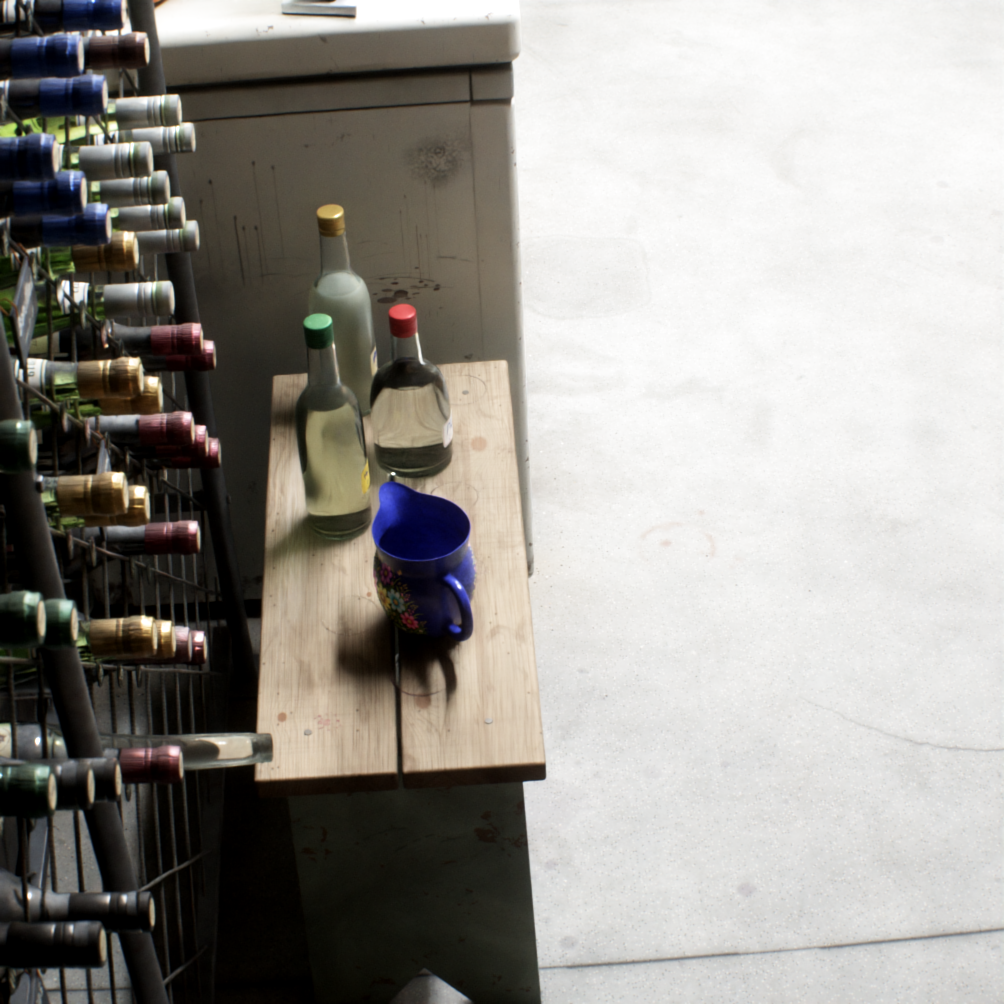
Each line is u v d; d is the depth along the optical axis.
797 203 3.506
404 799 2.033
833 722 2.578
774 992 2.263
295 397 2.391
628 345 3.208
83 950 1.256
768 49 3.940
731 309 3.272
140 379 1.599
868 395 3.088
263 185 2.344
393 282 2.437
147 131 2.015
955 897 2.352
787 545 2.838
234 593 2.573
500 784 2.025
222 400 2.535
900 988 2.256
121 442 1.892
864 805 2.470
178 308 2.299
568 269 3.376
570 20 4.060
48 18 1.614
